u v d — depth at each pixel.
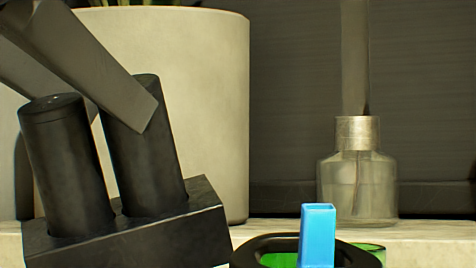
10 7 0.461
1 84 0.885
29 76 0.543
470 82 0.796
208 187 0.560
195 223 0.533
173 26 0.728
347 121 0.734
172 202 0.541
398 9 0.818
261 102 0.862
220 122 0.748
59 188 0.527
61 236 0.536
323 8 0.842
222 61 0.750
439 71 0.805
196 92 0.736
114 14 0.724
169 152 0.537
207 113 0.741
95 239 0.525
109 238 0.526
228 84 0.755
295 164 0.850
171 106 0.728
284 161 0.853
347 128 0.734
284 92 0.854
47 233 0.545
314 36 0.844
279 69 0.856
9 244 0.735
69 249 0.524
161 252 0.533
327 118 0.839
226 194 0.753
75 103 0.523
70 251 0.524
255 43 0.864
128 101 0.513
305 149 0.846
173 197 0.541
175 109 0.729
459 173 0.798
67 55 0.486
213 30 0.744
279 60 0.856
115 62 0.506
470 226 0.723
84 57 0.493
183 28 0.731
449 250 0.615
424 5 0.810
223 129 0.751
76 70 0.491
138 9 0.723
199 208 0.534
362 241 0.636
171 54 0.728
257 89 0.863
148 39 0.724
